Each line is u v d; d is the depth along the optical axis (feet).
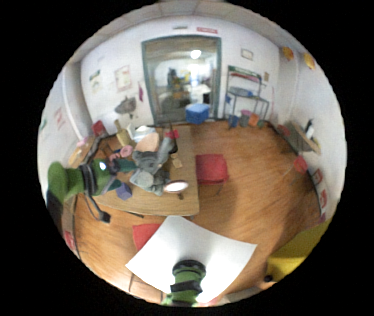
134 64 3.572
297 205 2.422
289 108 4.512
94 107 4.585
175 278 0.394
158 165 1.188
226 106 7.011
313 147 2.041
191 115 7.264
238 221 2.877
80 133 3.672
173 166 1.867
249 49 3.068
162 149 1.051
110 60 2.454
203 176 2.715
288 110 4.703
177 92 10.509
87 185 0.304
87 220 1.993
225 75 5.092
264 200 3.276
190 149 2.169
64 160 2.047
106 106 5.059
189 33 2.477
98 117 5.393
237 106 7.041
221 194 3.776
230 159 5.050
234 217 3.023
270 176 4.086
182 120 8.055
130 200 1.352
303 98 2.705
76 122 3.024
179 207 1.331
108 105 5.077
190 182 1.629
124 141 2.235
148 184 1.214
